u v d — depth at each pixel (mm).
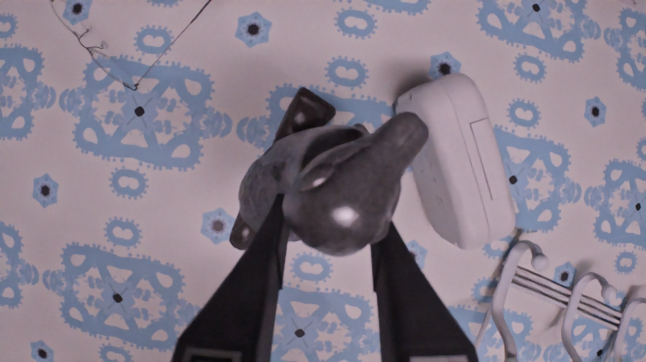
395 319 106
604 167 369
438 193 296
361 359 362
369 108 346
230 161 340
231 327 101
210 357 93
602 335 384
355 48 342
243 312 106
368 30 342
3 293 330
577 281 363
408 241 357
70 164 329
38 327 336
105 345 342
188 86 333
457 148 263
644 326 390
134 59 327
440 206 301
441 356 94
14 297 332
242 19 333
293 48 338
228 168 341
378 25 342
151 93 331
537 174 363
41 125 324
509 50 353
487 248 364
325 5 337
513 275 353
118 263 338
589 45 359
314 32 338
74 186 331
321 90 342
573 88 360
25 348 336
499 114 356
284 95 340
